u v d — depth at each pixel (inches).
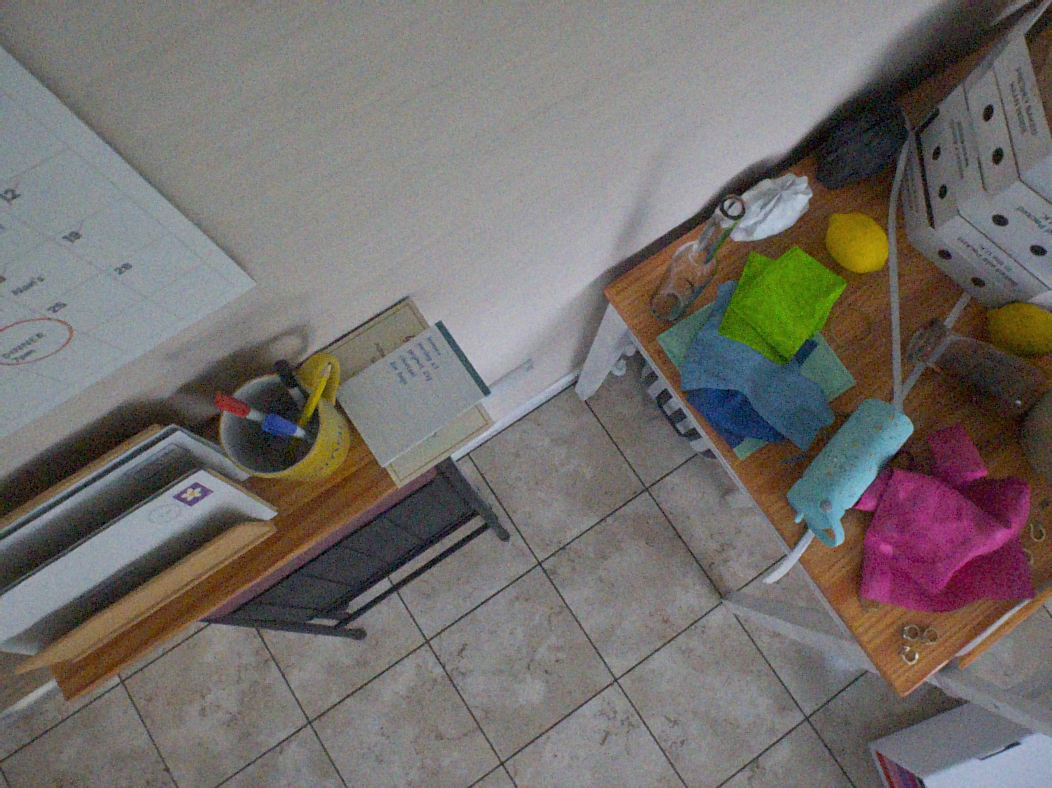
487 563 62.88
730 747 59.82
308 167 14.87
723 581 62.83
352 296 21.82
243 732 59.51
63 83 9.82
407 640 61.35
